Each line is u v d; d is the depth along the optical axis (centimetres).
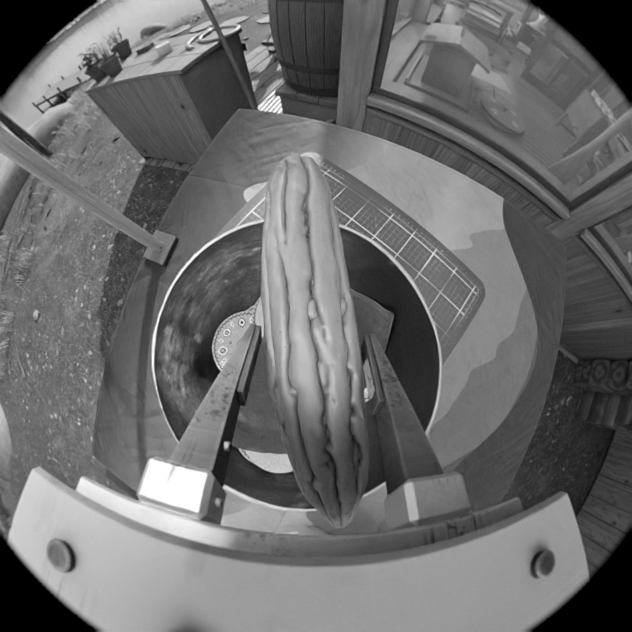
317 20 53.1
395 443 5.8
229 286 33.5
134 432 37.8
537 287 39.4
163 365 26.5
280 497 24.4
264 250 9.5
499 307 39.2
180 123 88.2
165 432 37.8
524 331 38.5
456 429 36.9
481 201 41.7
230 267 31.1
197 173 43.5
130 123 92.3
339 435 7.8
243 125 44.8
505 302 39.2
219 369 35.1
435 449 36.6
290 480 27.9
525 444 35.8
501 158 45.9
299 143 43.7
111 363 39.4
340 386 8.0
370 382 8.0
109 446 37.4
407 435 5.8
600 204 32.5
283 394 8.3
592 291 61.0
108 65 48.7
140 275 41.2
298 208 9.1
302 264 8.5
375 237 40.7
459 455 36.3
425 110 46.8
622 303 49.7
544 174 41.8
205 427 5.5
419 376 27.4
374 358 8.5
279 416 8.7
